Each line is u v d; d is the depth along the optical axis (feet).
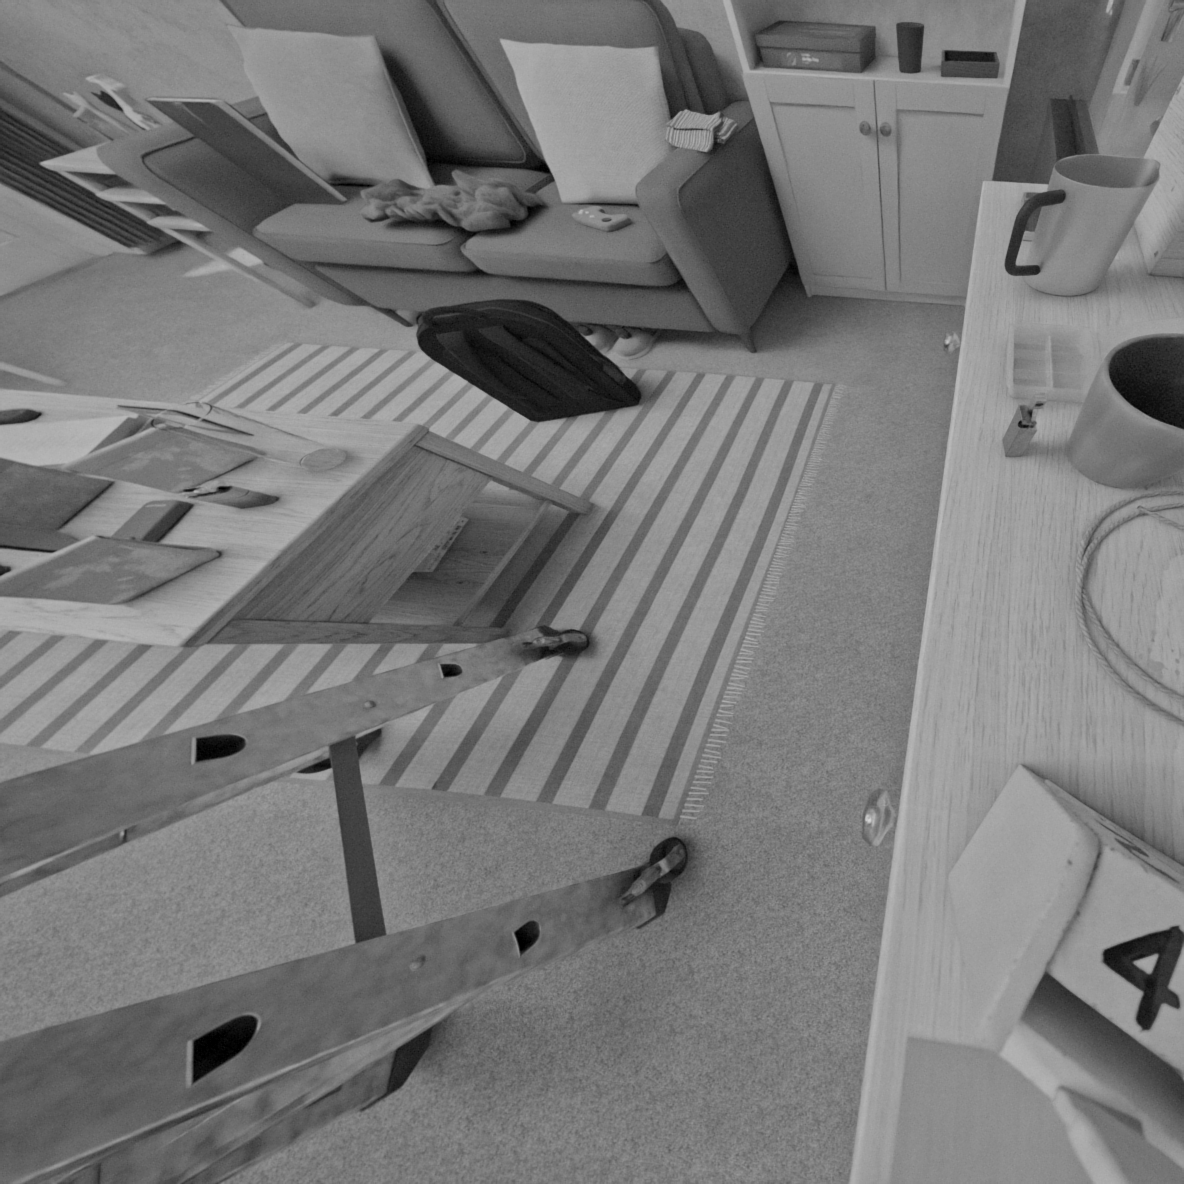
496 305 3.117
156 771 1.192
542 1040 2.029
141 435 1.876
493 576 2.949
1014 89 3.841
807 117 3.548
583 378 3.760
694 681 2.910
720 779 2.612
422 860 2.376
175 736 1.264
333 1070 1.409
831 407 4.385
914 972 0.527
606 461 3.930
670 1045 2.029
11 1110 0.792
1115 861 0.412
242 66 4.215
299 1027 1.096
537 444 4.023
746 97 4.083
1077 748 0.664
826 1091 1.963
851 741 2.739
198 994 1.017
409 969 1.321
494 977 1.469
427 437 2.396
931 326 5.178
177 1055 0.948
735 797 2.564
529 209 3.822
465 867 2.364
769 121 3.585
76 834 1.032
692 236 3.274
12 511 1.833
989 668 0.727
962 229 4.374
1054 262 1.248
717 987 2.135
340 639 2.157
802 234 4.574
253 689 2.824
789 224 4.476
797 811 2.533
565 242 3.539
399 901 2.283
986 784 0.636
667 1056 2.010
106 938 2.183
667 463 3.932
